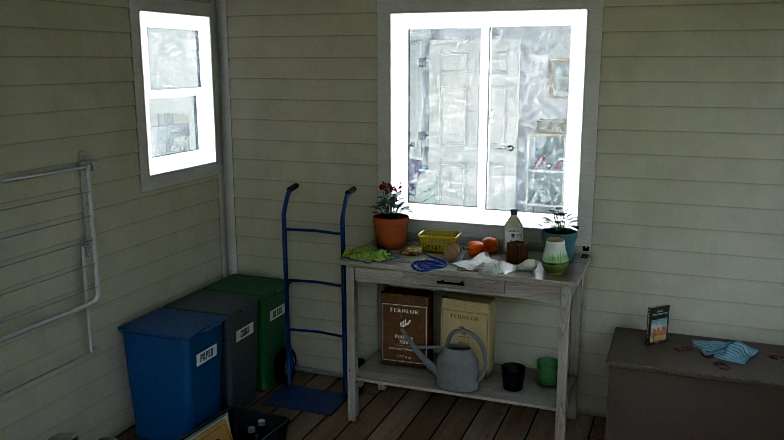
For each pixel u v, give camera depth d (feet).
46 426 11.217
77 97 11.339
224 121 14.841
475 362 12.393
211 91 14.543
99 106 11.764
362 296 14.518
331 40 13.776
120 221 12.391
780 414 10.659
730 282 12.184
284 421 11.868
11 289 10.468
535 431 12.809
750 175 11.784
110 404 12.484
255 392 13.997
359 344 14.745
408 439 12.542
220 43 14.553
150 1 12.687
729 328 12.320
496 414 13.427
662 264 12.488
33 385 10.929
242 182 14.977
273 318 14.319
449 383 12.450
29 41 10.450
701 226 12.166
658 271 12.525
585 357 13.235
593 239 12.799
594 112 12.406
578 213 12.799
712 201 12.041
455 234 13.625
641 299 12.718
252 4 14.182
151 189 13.048
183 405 12.104
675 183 12.195
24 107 10.442
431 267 12.044
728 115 11.741
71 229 11.411
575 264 12.288
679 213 12.254
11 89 10.237
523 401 12.097
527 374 13.140
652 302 12.663
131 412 12.991
